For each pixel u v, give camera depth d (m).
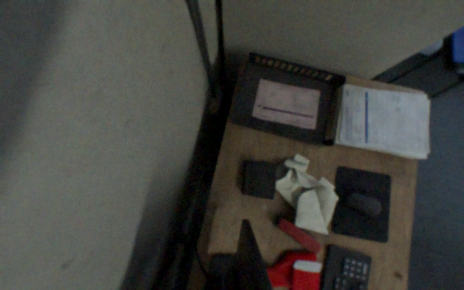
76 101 0.166
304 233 0.526
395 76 1.427
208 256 0.567
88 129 0.187
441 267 0.810
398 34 0.483
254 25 0.570
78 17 0.150
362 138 0.585
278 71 0.650
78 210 0.199
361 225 0.577
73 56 0.153
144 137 0.308
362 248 0.571
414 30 0.461
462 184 1.312
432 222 1.275
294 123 0.621
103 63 0.186
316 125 0.622
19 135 0.128
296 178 0.569
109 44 0.188
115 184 0.257
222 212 0.585
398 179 0.601
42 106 0.139
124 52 0.213
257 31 0.592
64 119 0.159
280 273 0.540
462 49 0.954
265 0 0.476
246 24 0.574
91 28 0.164
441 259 0.819
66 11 0.140
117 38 0.197
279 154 0.612
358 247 0.572
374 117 0.595
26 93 0.126
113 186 0.253
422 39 0.481
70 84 0.157
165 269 0.693
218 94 0.889
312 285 0.535
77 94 0.165
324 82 0.643
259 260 0.284
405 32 0.473
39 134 0.141
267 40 0.623
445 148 1.348
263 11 0.511
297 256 0.545
